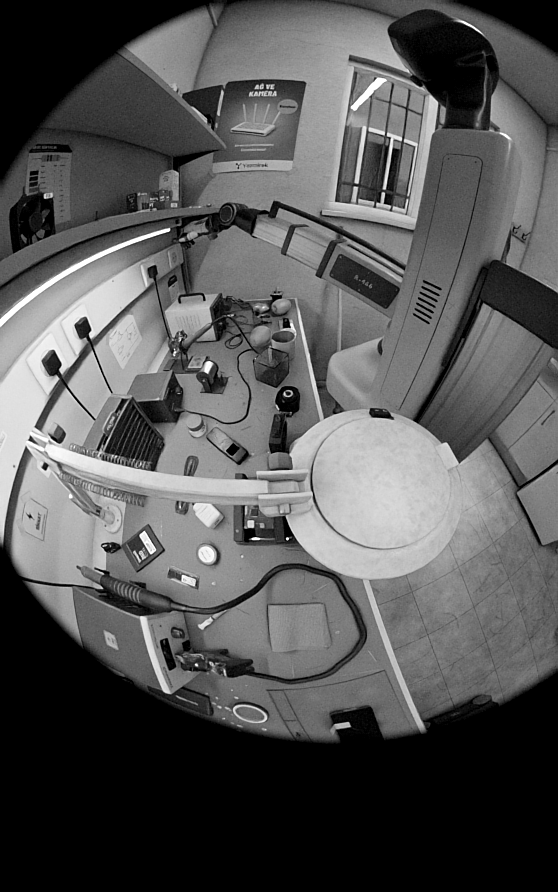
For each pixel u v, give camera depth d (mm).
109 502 236
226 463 410
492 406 216
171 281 747
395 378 340
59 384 188
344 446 176
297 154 738
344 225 1055
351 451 173
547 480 823
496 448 1432
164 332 717
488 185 131
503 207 137
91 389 295
